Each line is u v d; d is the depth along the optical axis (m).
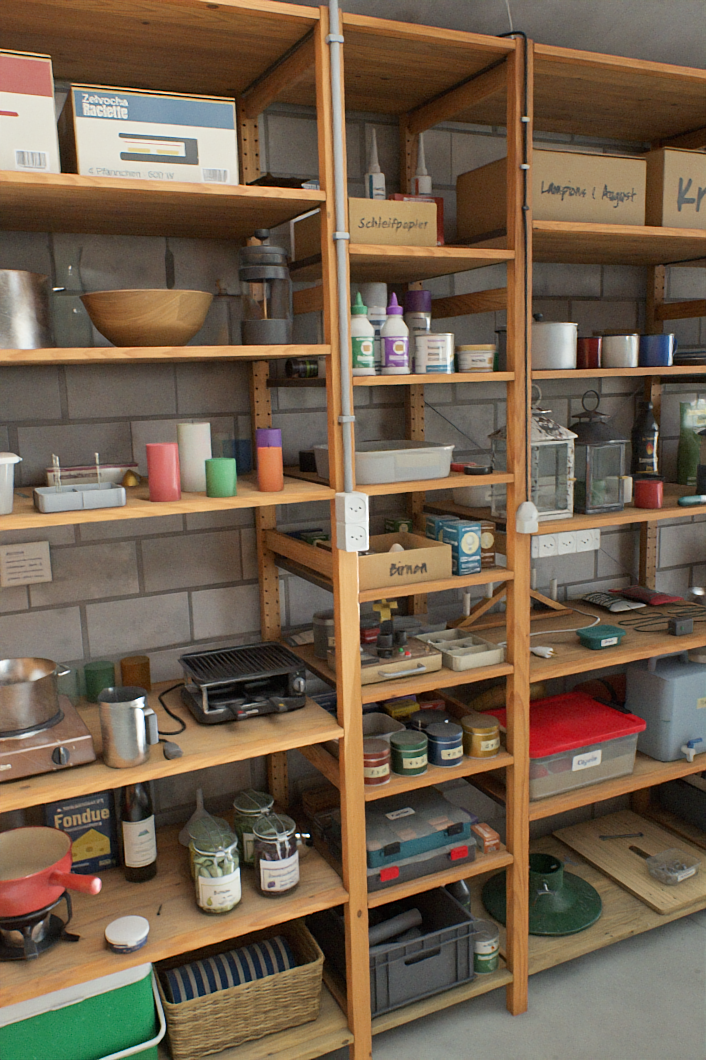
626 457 2.794
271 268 1.695
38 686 1.754
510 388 1.964
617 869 2.619
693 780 2.860
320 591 2.397
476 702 2.464
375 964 2.033
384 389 2.392
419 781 1.991
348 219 1.750
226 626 2.294
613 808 2.992
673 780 2.937
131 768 1.724
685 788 2.892
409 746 1.993
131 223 1.880
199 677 1.936
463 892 2.297
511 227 1.902
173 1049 1.933
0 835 1.869
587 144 2.561
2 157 1.491
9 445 2.005
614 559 2.813
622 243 2.183
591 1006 2.246
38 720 1.760
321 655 2.151
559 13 2.107
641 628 2.430
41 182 1.480
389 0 1.960
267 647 2.136
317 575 2.042
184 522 2.207
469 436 2.530
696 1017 2.198
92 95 1.539
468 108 2.230
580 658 2.195
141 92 1.575
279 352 1.703
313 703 2.037
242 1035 1.988
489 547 2.055
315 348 1.733
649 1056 2.078
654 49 2.300
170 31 1.680
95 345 2.053
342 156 1.700
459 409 2.503
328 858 2.158
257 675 1.934
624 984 2.323
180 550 2.211
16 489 1.971
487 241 2.078
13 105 1.488
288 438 2.293
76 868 2.049
